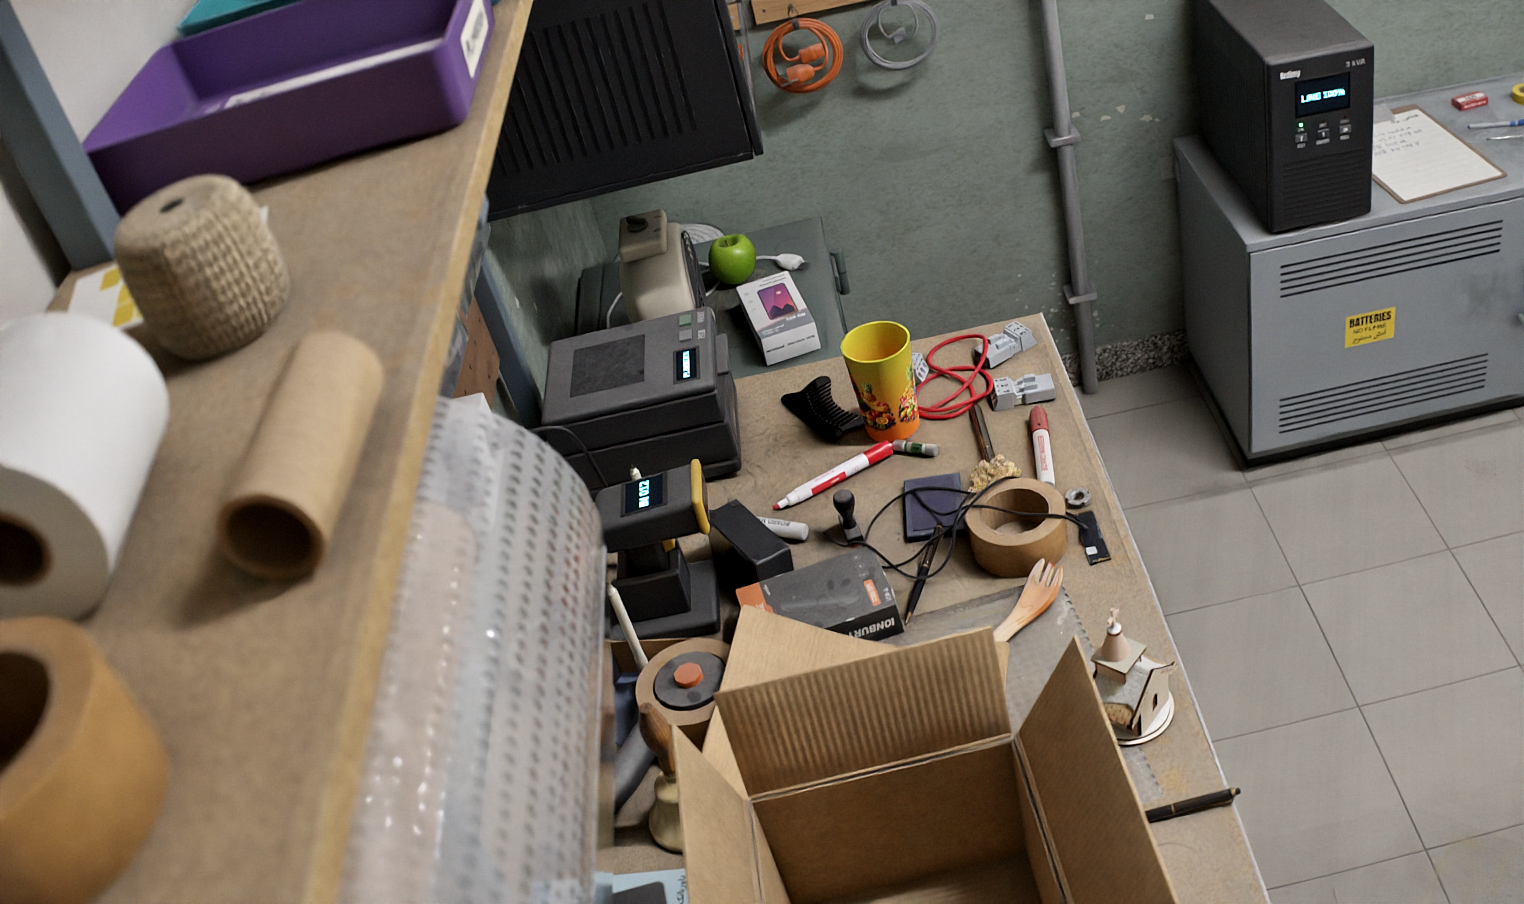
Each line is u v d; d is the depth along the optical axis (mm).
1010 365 1697
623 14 1620
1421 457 2600
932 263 2807
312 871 388
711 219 2710
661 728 1170
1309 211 2287
